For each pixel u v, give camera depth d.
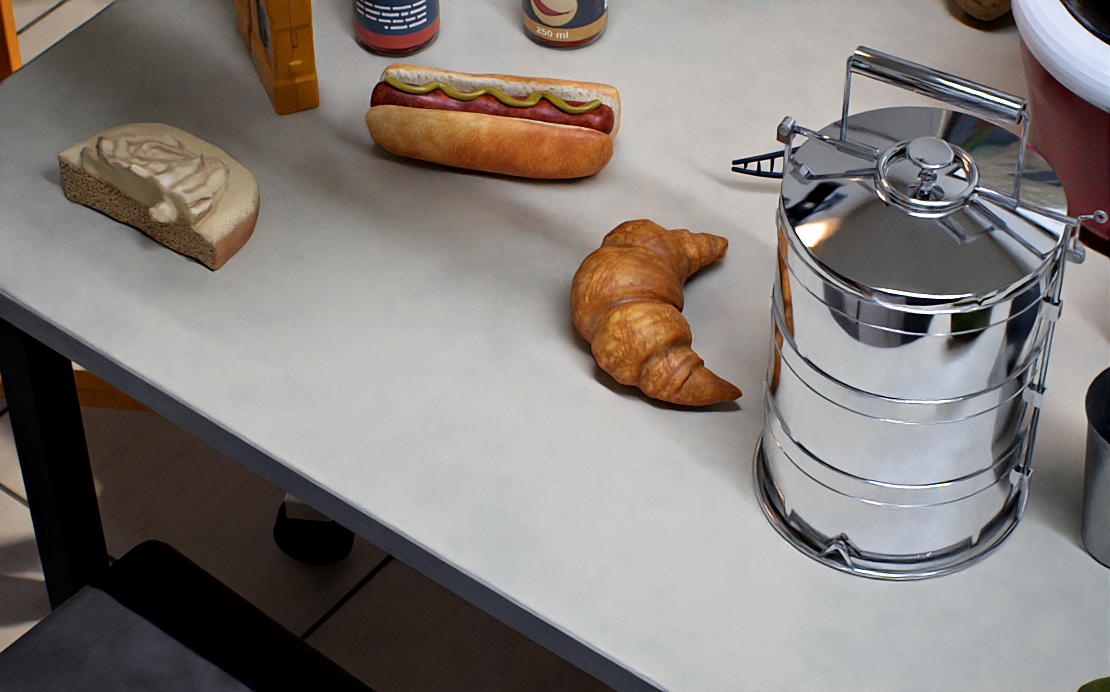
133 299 1.575
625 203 1.632
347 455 1.489
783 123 1.343
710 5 1.767
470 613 2.373
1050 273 1.317
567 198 1.635
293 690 1.729
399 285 1.583
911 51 1.734
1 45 2.473
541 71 1.719
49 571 1.898
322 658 1.751
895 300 1.290
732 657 1.390
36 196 1.638
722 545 1.443
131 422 2.533
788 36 1.744
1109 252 1.602
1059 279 1.323
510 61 1.726
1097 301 1.573
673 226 1.618
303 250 1.603
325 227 1.617
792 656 1.391
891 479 1.377
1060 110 1.529
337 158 1.661
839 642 1.397
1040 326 1.341
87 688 1.729
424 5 1.705
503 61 1.726
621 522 1.455
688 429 1.502
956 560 1.435
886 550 1.415
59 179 1.648
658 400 1.518
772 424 1.423
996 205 1.318
